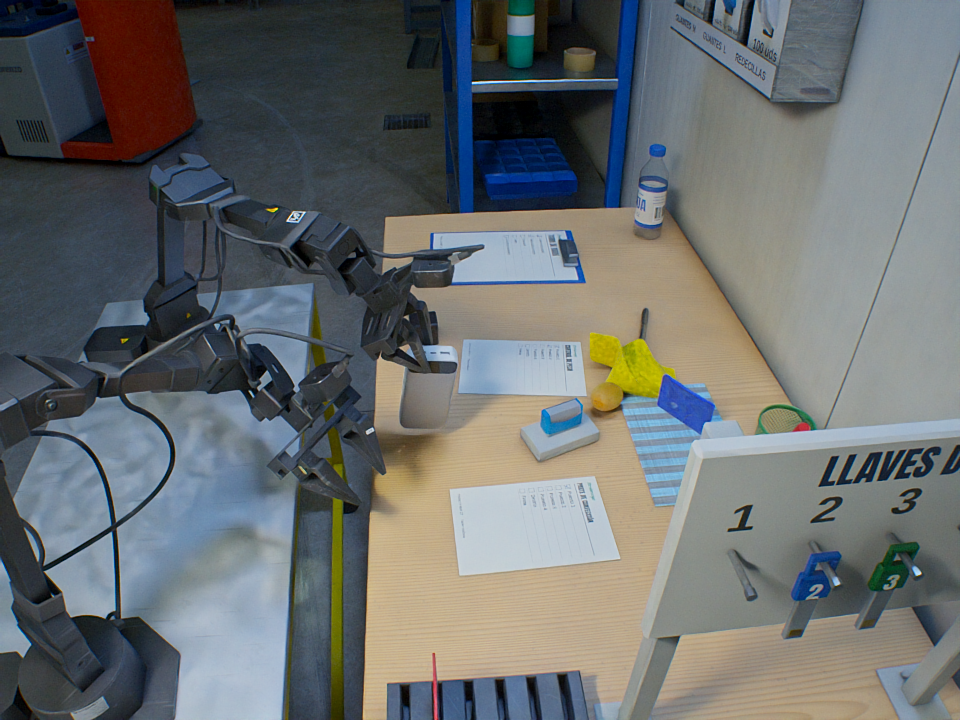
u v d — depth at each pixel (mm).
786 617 538
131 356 1265
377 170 3832
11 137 4122
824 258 1024
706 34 1134
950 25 710
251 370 806
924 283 797
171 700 780
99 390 655
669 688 758
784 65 910
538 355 1245
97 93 4262
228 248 3185
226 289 2902
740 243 1323
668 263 1490
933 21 736
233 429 1163
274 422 1175
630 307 1360
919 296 808
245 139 4326
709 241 1478
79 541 977
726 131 1342
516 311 1357
